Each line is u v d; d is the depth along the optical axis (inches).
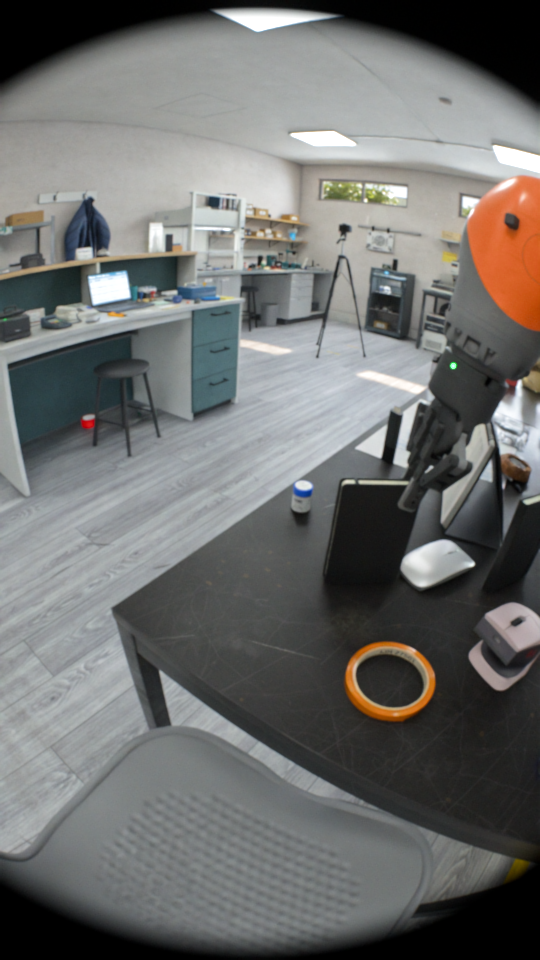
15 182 103.07
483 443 21.91
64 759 34.89
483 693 14.47
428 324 194.12
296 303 219.13
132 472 85.19
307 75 77.26
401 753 12.54
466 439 14.88
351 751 12.78
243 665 16.11
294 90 90.97
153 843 16.30
